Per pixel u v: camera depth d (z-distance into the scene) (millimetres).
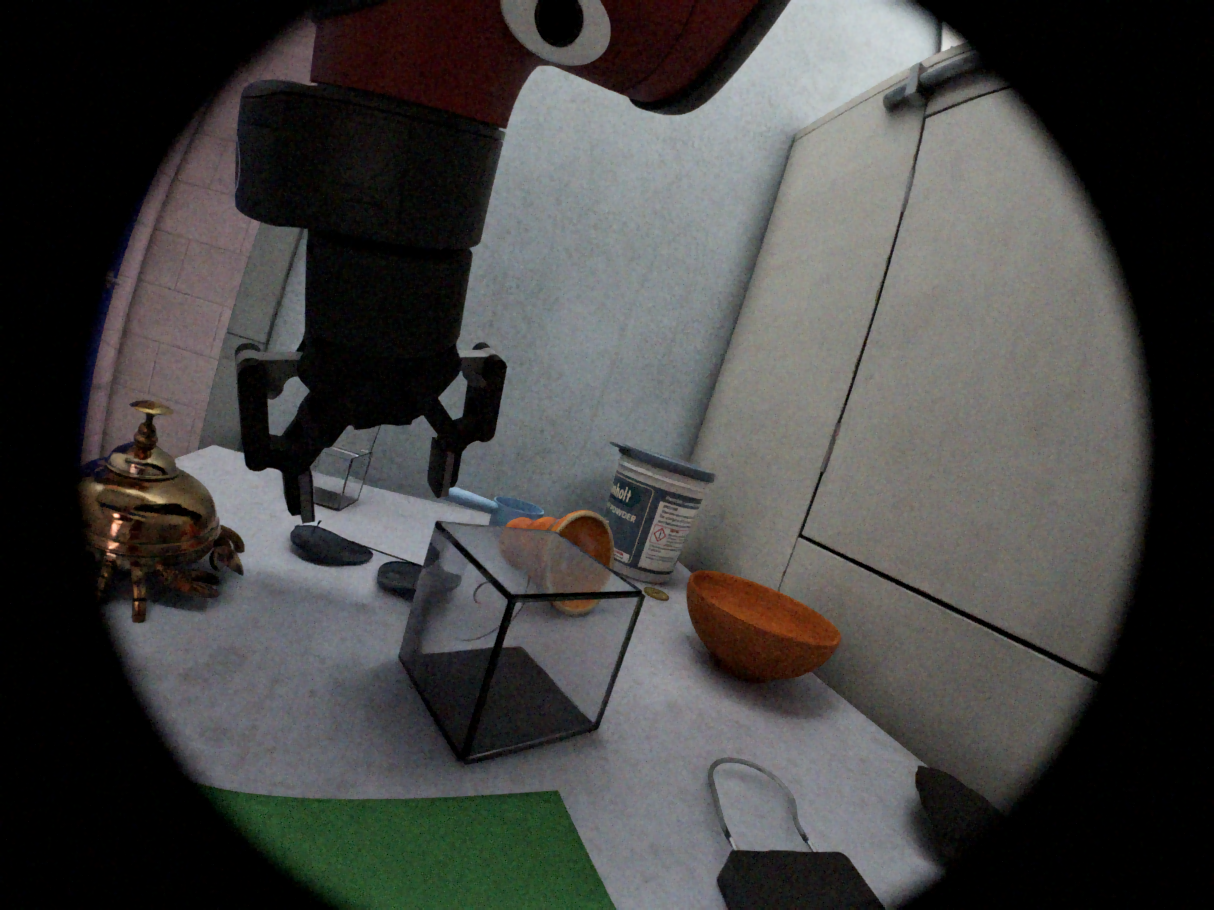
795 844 183
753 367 603
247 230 1574
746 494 546
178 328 1545
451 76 151
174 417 1588
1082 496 245
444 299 209
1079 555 238
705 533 598
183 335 1556
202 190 1487
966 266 358
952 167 388
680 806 191
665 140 598
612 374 628
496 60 157
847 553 398
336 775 149
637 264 614
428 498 576
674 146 603
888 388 405
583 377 615
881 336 426
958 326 354
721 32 193
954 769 264
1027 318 302
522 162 546
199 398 1611
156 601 192
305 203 156
